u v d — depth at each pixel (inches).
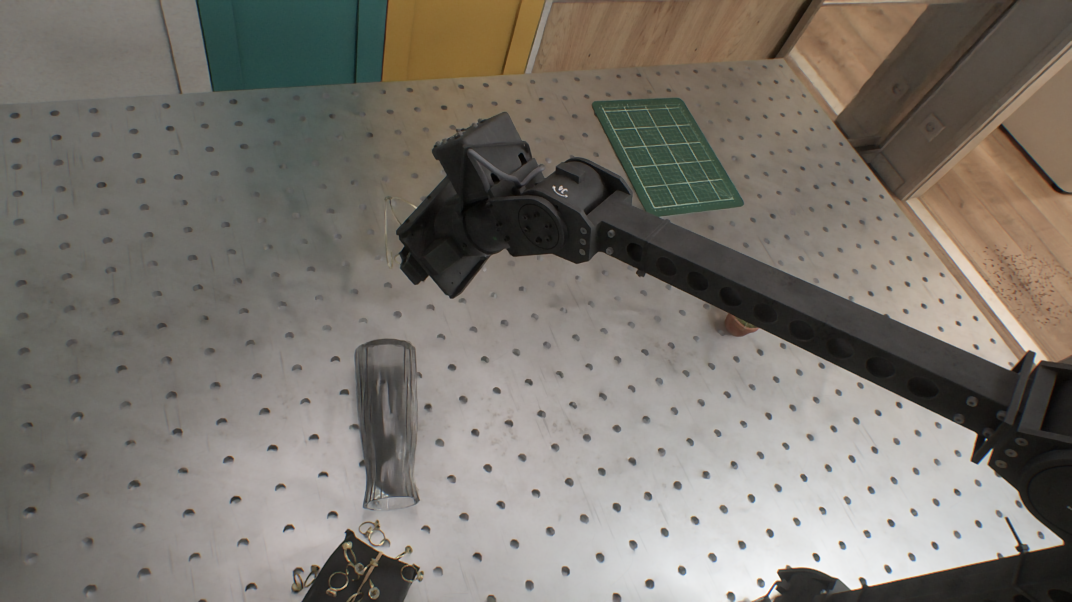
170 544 29.38
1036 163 131.68
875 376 17.54
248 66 56.30
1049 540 41.06
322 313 37.19
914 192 112.74
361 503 32.28
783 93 60.12
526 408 37.15
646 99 54.58
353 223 40.97
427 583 31.10
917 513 39.78
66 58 50.04
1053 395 16.19
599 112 52.24
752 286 18.60
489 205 22.43
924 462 41.91
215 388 33.99
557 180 21.49
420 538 32.09
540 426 36.77
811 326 17.94
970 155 127.34
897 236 53.23
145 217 37.69
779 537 36.73
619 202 21.42
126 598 27.94
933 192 117.93
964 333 49.11
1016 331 103.37
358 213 41.46
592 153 49.65
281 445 32.82
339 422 34.14
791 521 37.43
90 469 30.19
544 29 66.97
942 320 49.28
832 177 55.26
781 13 79.61
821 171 55.33
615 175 21.71
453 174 23.35
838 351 18.42
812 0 79.71
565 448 36.44
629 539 34.59
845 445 41.12
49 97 52.12
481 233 24.46
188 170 40.08
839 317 17.72
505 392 37.36
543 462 35.69
